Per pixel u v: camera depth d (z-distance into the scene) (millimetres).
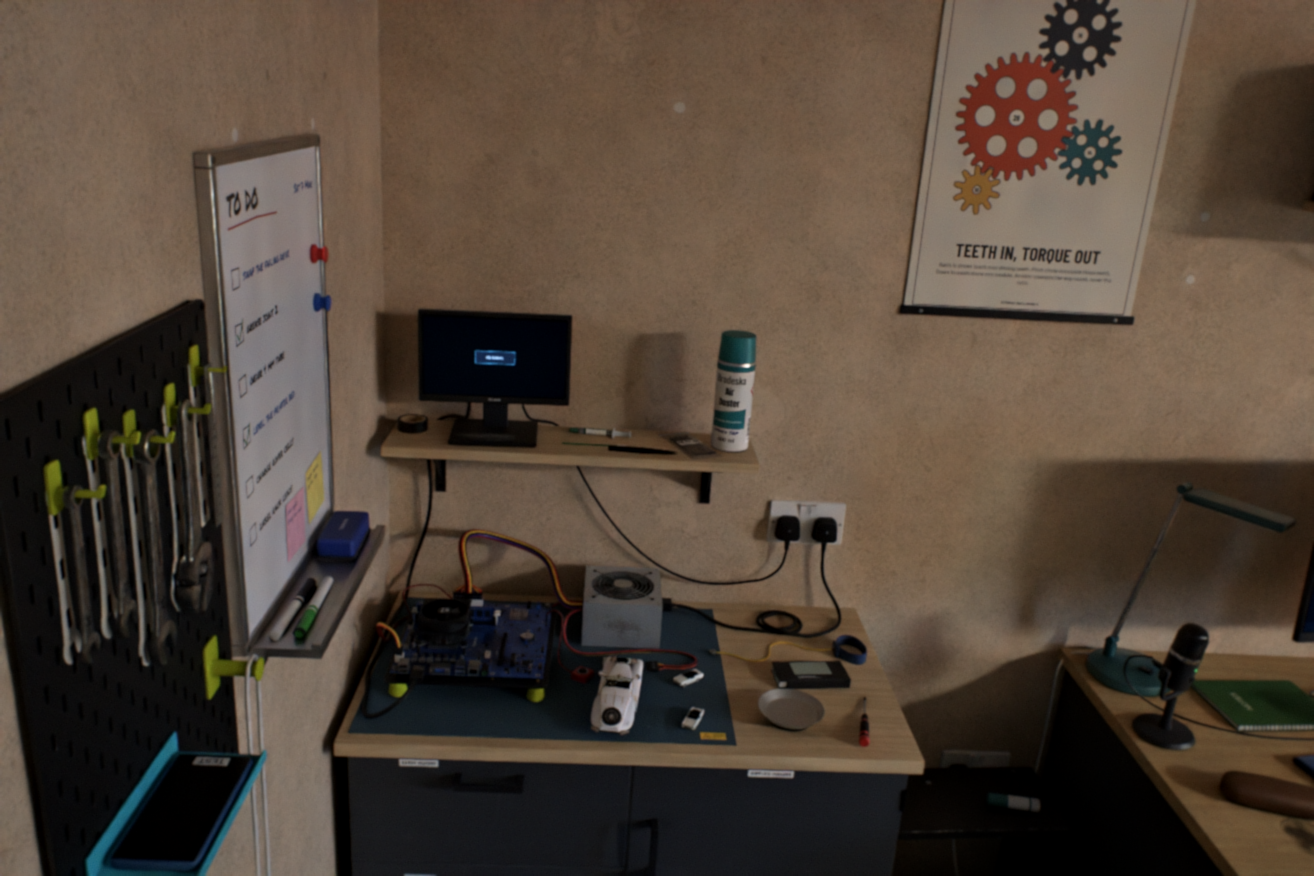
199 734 1034
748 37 1719
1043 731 2182
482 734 1589
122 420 835
